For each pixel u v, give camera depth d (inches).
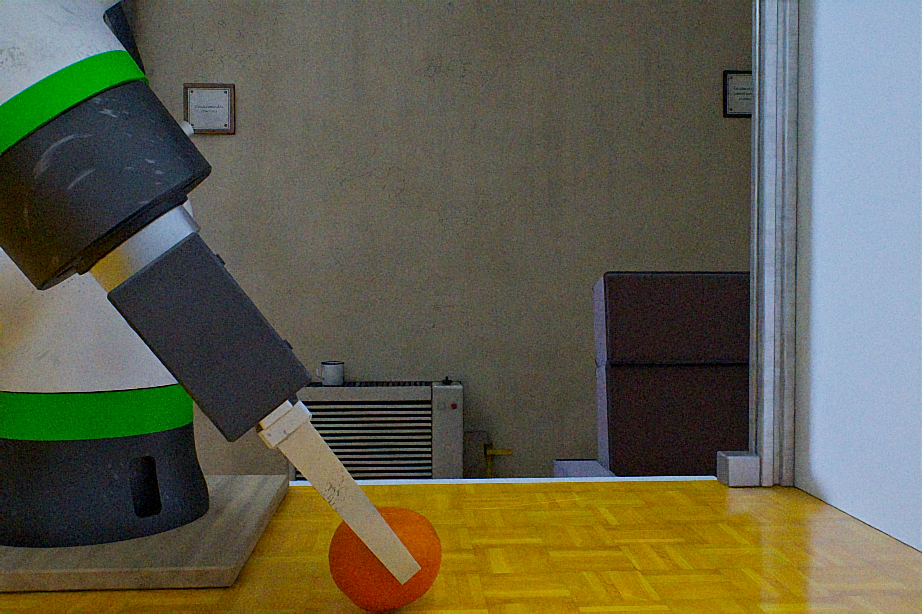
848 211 25.60
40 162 13.99
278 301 123.01
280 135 122.46
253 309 14.42
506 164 124.49
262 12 121.89
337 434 118.49
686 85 125.79
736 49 126.10
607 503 26.93
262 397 14.53
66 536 20.76
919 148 22.04
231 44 121.74
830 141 26.68
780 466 29.26
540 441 125.78
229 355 14.33
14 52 13.73
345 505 16.10
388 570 17.00
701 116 126.03
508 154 124.47
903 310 22.76
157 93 121.29
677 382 85.09
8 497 21.11
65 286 20.91
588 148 125.15
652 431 84.06
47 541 20.71
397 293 124.00
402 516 17.87
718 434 84.31
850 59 25.47
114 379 21.45
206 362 14.23
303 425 15.41
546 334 125.45
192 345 14.15
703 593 19.06
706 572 20.45
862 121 24.80
